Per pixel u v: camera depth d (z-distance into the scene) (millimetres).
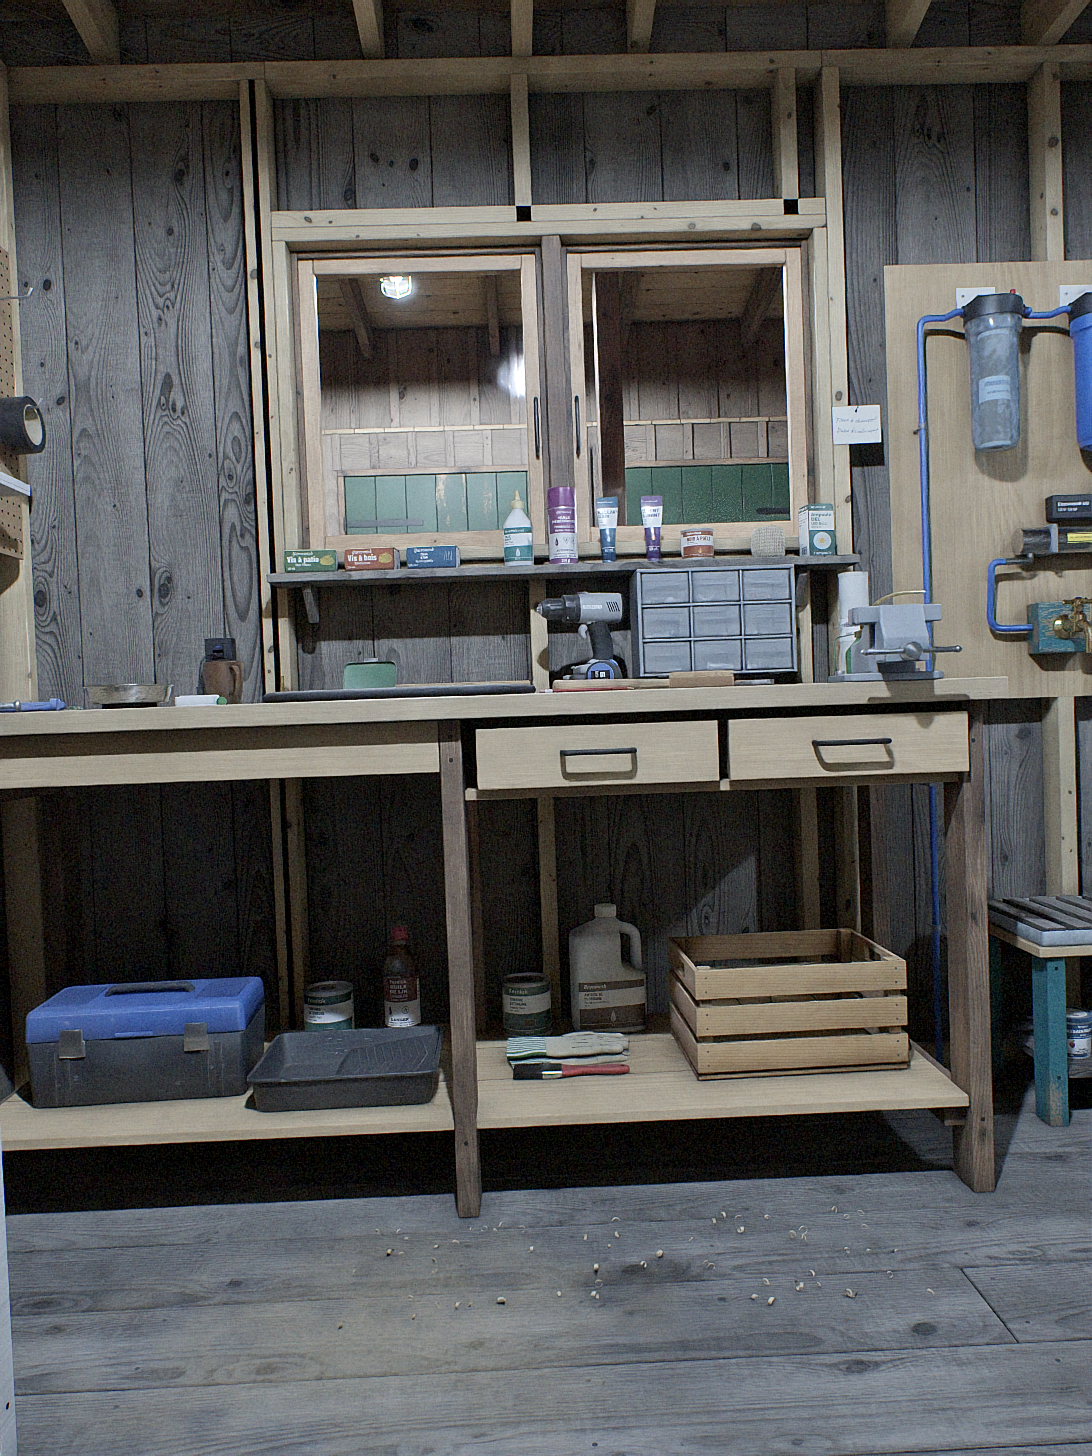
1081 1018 2158
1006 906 2322
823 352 2400
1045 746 2506
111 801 2469
